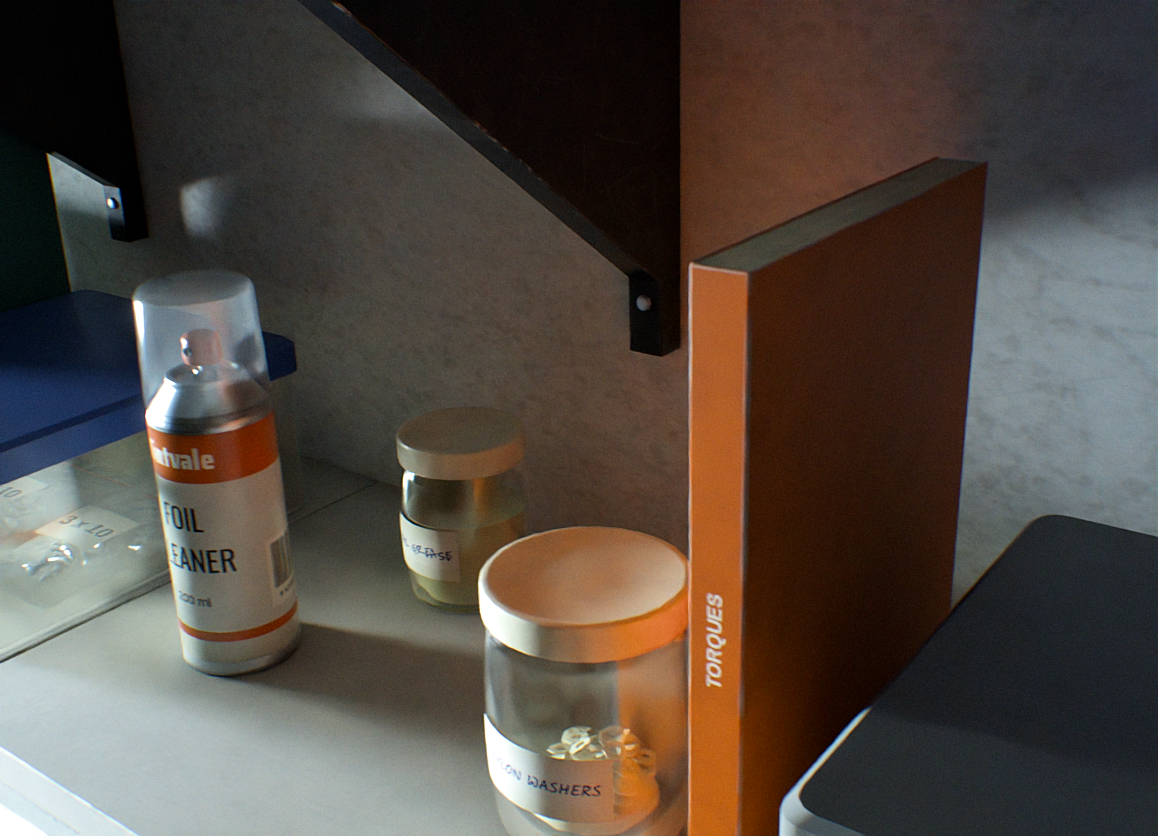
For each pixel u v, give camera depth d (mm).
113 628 632
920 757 343
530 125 499
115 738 550
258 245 790
